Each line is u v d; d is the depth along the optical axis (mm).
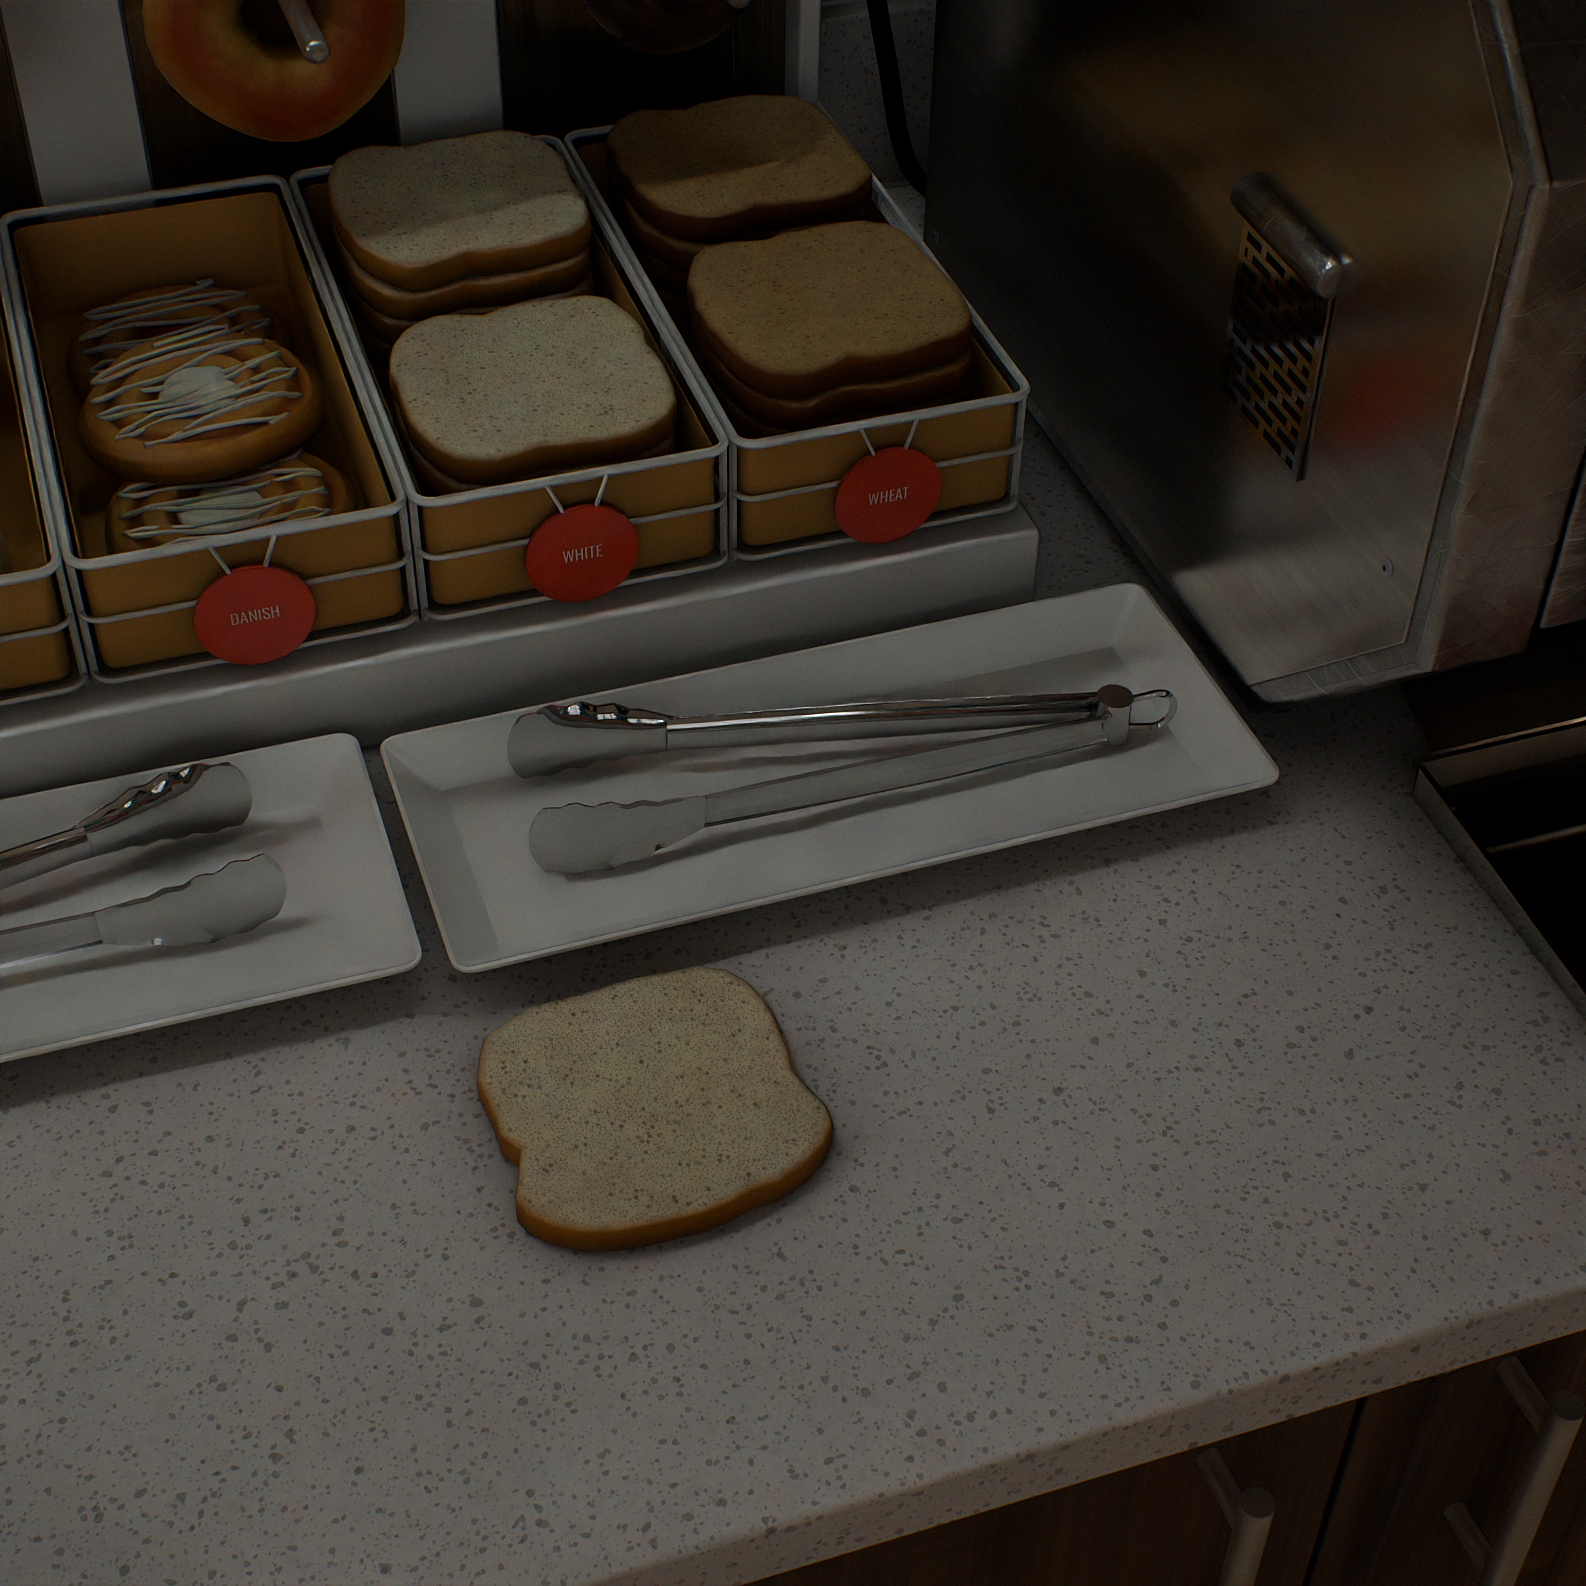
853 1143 827
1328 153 819
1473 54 727
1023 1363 762
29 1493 723
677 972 866
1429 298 778
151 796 901
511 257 1031
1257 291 884
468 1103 837
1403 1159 825
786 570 989
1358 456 843
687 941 896
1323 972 889
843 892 916
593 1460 734
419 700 963
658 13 1017
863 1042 861
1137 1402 752
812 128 1111
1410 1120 838
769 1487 728
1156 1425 755
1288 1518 896
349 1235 795
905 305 996
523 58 1132
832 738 959
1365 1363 773
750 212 1057
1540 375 761
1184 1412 755
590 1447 738
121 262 1099
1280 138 848
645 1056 836
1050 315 1077
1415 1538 944
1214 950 897
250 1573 705
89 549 982
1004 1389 755
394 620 961
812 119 1118
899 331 981
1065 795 949
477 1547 712
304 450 1036
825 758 963
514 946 884
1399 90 769
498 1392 751
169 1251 789
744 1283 783
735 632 994
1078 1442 746
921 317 989
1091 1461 756
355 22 966
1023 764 962
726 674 980
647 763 959
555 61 1138
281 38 1004
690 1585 725
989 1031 865
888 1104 840
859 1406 750
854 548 1001
